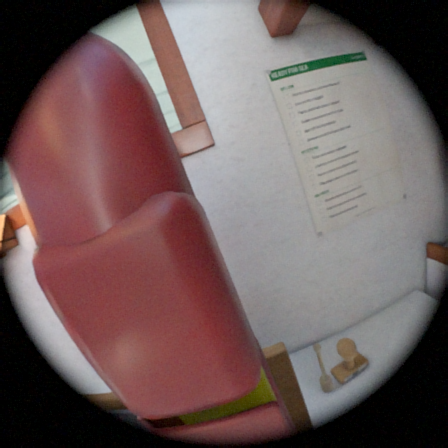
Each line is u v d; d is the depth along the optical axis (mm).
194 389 88
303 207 342
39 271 75
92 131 71
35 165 70
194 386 88
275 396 146
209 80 298
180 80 287
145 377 85
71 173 71
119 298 78
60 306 77
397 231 368
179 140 301
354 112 322
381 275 380
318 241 354
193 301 81
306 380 319
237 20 285
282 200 337
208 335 84
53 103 66
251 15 285
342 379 280
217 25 284
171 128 3024
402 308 368
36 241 84
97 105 71
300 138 322
